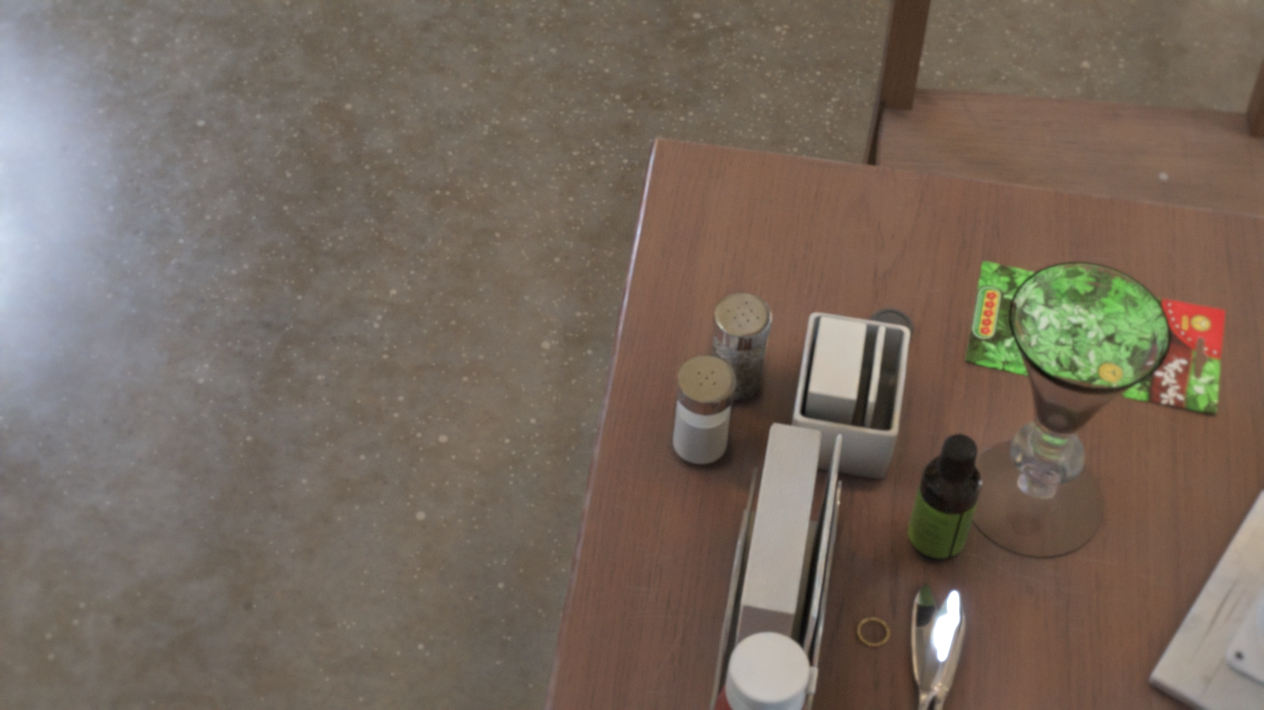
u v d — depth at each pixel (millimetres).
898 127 1959
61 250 2416
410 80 2606
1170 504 1345
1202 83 2657
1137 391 1399
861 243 1472
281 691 2077
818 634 1186
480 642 2120
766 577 1165
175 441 2257
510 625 2133
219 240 2434
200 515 2201
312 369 2324
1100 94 2638
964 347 1418
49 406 2279
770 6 2714
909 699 1251
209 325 2357
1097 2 2742
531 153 2538
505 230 2460
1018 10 2727
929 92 1989
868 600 1292
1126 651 1277
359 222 2459
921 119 1966
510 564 2178
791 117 2592
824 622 1282
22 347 2327
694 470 1347
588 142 2553
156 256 2416
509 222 2468
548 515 2217
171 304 2373
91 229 2437
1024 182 1922
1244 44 2704
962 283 1453
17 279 2387
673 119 2582
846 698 1250
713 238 1470
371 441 2267
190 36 2639
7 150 2508
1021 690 1258
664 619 1279
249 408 2288
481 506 2221
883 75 1947
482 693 2084
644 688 1249
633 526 1319
